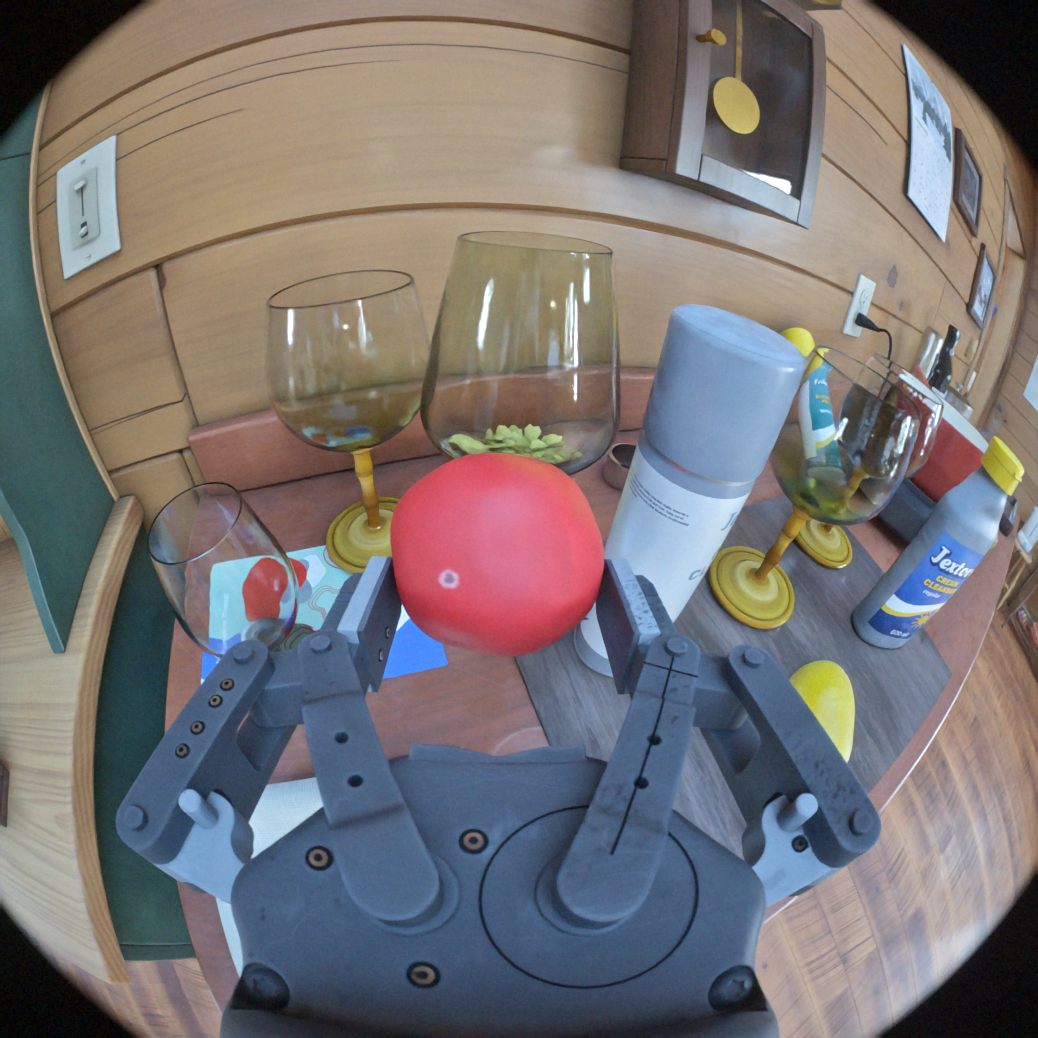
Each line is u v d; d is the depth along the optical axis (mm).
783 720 66
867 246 379
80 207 122
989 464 146
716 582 309
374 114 195
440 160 241
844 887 583
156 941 103
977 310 562
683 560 176
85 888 72
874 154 251
